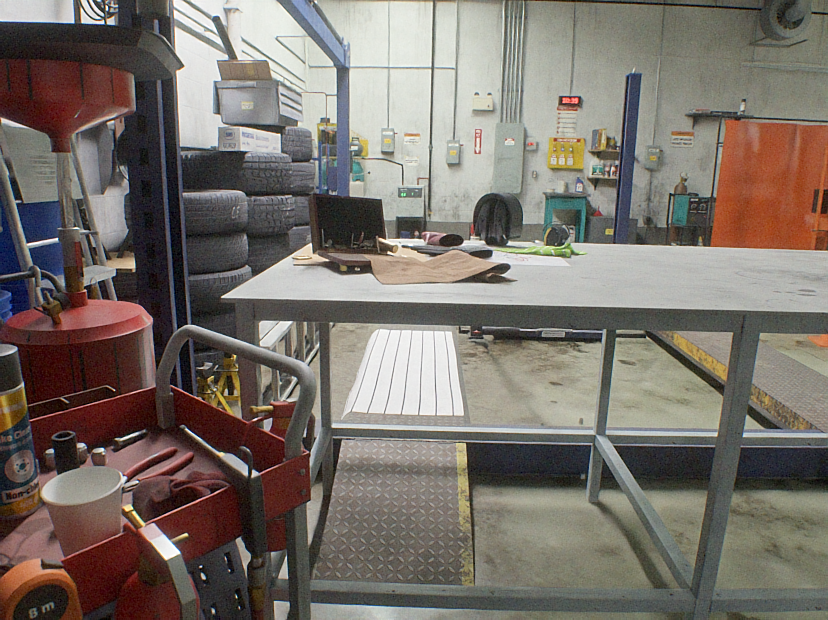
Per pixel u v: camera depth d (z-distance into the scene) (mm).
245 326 1121
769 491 2177
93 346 1440
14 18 2368
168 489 771
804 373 2998
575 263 1584
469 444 2207
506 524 1969
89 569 610
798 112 8257
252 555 750
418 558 1734
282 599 1261
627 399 3093
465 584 1657
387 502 1927
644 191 8594
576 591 1260
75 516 634
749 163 6466
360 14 8158
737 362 1109
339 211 1559
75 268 1528
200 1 4352
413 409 2477
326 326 1986
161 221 2050
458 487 1986
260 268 3812
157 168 2008
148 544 589
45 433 933
